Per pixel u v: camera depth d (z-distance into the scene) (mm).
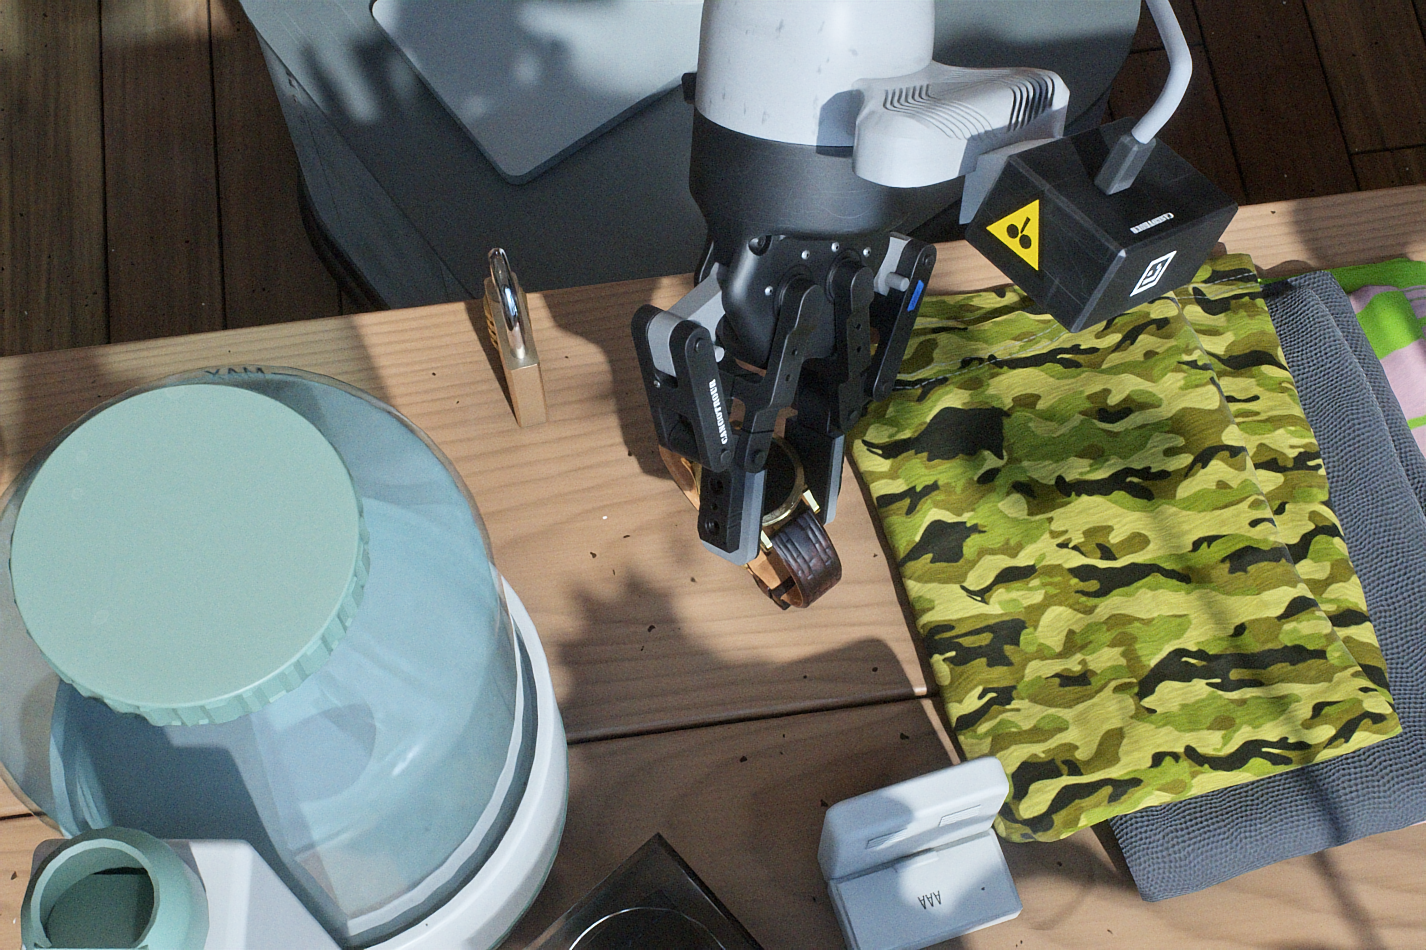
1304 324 811
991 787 694
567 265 1179
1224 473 771
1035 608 766
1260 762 731
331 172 1325
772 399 697
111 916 460
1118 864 756
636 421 826
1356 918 748
